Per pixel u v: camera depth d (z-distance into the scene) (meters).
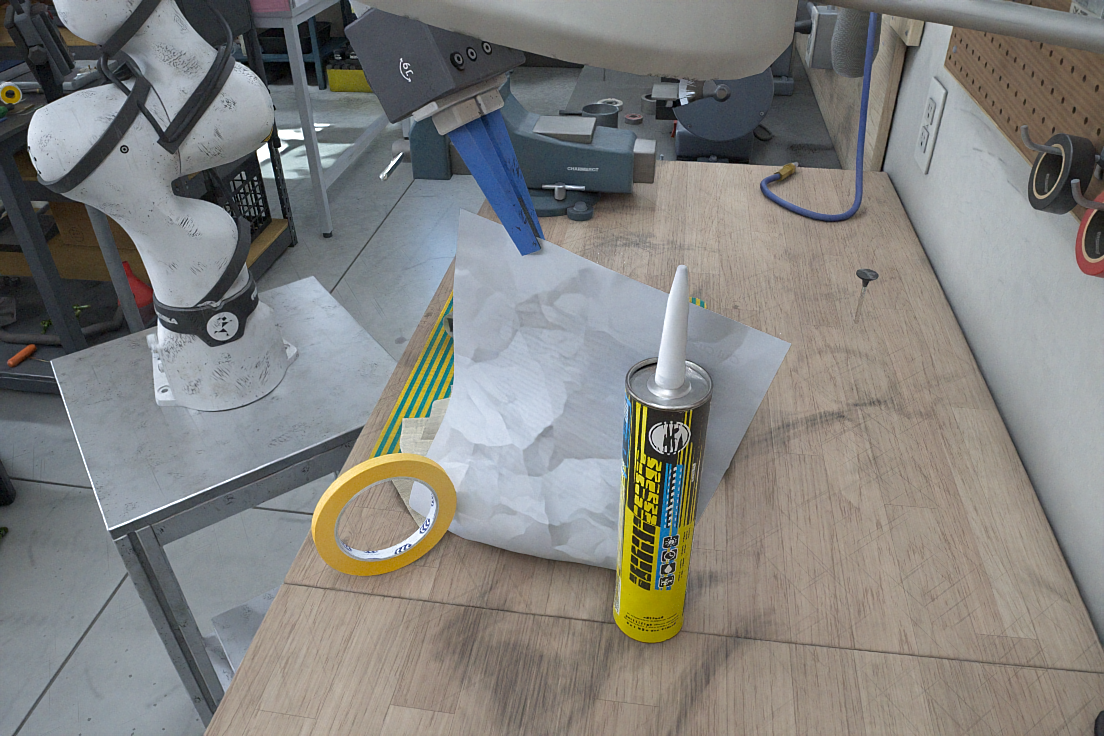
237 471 0.911
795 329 0.915
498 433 0.614
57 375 1.068
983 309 0.862
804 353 0.876
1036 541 0.652
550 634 0.590
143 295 2.347
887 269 1.026
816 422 0.781
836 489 0.706
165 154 0.830
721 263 1.043
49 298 1.899
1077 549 0.628
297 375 1.061
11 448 2.143
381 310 2.692
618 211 1.175
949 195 0.995
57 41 1.533
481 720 0.535
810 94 1.942
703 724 0.530
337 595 0.621
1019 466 0.725
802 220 1.144
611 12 0.147
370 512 0.693
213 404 0.998
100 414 0.999
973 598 0.607
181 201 0.903
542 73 4.918
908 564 0.636
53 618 1.689
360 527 0.678
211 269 0.919
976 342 0.875
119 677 1.574
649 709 0.540
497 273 0.511
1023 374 0.752
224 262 0.929
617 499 0.583
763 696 0.546
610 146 1.135
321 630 0.595
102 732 1.477
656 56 0.156
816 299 0.968
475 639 0.587
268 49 4.740
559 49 0.148
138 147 0.809
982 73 0.843
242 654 1.329
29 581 1.771
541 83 4.748
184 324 0.941
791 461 0.737
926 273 1.017
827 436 0.764
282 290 1.243
